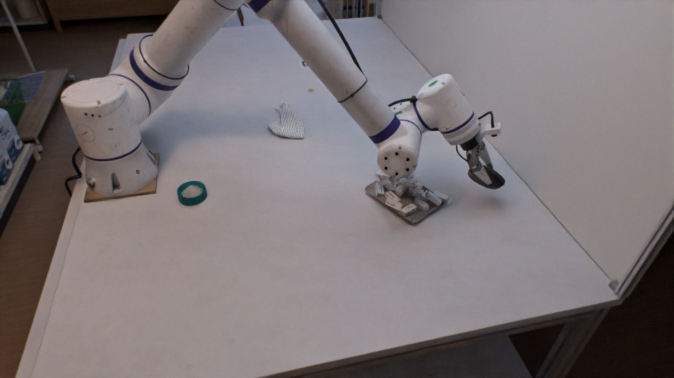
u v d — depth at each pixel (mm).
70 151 2686
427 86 1197
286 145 1545
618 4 993
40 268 2014
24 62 3578
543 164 1313
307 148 1534
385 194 1341
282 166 1455
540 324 1091
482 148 1288
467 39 1629
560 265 1157
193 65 2004
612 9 1010
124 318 1019
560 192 1259
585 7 1083
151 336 986
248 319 1022
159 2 4108
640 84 967
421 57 2038
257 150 1520
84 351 957
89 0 3976
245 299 1063
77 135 1225
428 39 1943
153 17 4370
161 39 1231
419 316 1034
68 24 4195
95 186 1302
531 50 1296
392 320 1025
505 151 1492
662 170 944
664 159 936
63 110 3038
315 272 1127
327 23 2414
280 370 931
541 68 1265
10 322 1806
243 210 1295
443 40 1810
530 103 1332
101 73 3458
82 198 1324
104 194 1309
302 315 1032
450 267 1146
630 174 1023
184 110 1710
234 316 1027
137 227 1237
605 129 1075
